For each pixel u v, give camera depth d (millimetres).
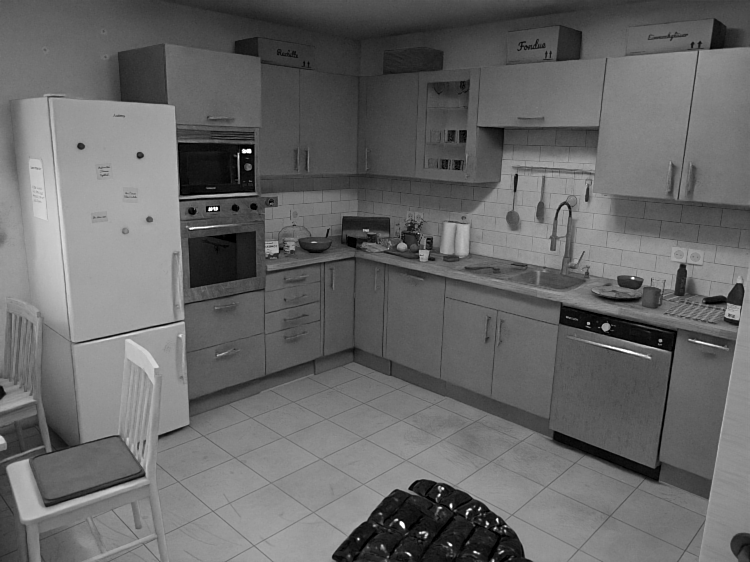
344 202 4935
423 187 4519
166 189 3084
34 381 2767
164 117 3009
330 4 3531
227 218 3459
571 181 3683
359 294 4350
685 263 3286
